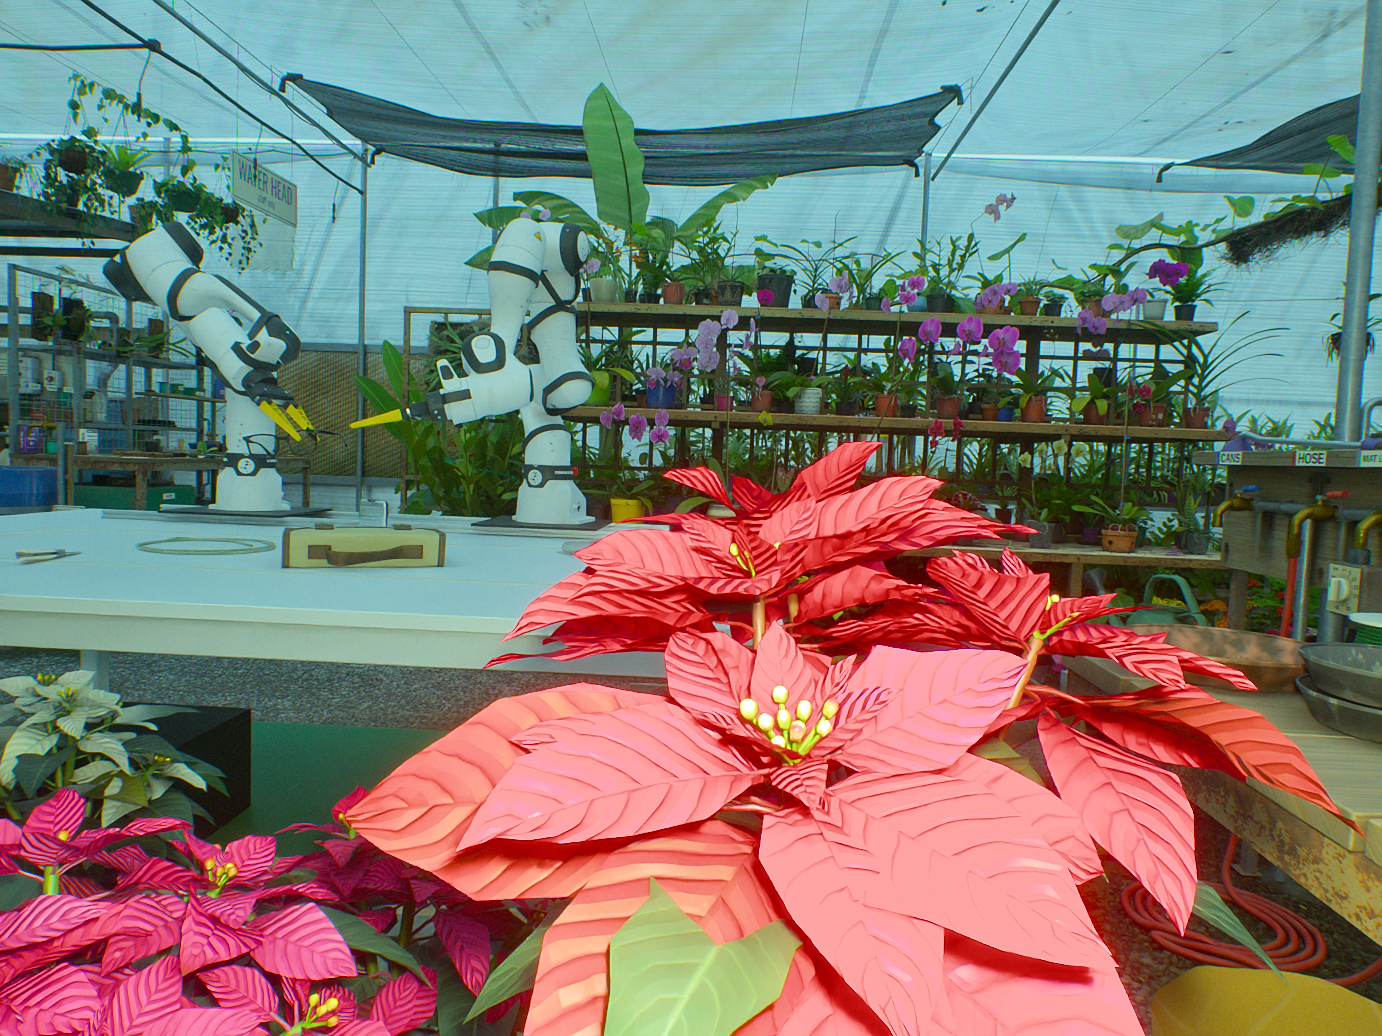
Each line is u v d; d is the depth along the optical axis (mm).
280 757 2160
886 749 212
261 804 1878
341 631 1143
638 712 231
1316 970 1832
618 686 3851
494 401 1863
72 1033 307
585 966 175
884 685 220
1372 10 2085
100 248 7823
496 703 233
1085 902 900
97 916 354
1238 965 1813
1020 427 4409
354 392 7884
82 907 326
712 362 4349
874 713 205
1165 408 4751
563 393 2166
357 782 2022
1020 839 186
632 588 291
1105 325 4411
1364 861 483
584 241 2135
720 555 334
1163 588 4367
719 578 306
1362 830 485
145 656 4051
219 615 1138
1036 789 237
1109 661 846
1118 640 316
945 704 217
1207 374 4543
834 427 4983
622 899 189
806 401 4479
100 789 696
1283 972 865
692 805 183
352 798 530
